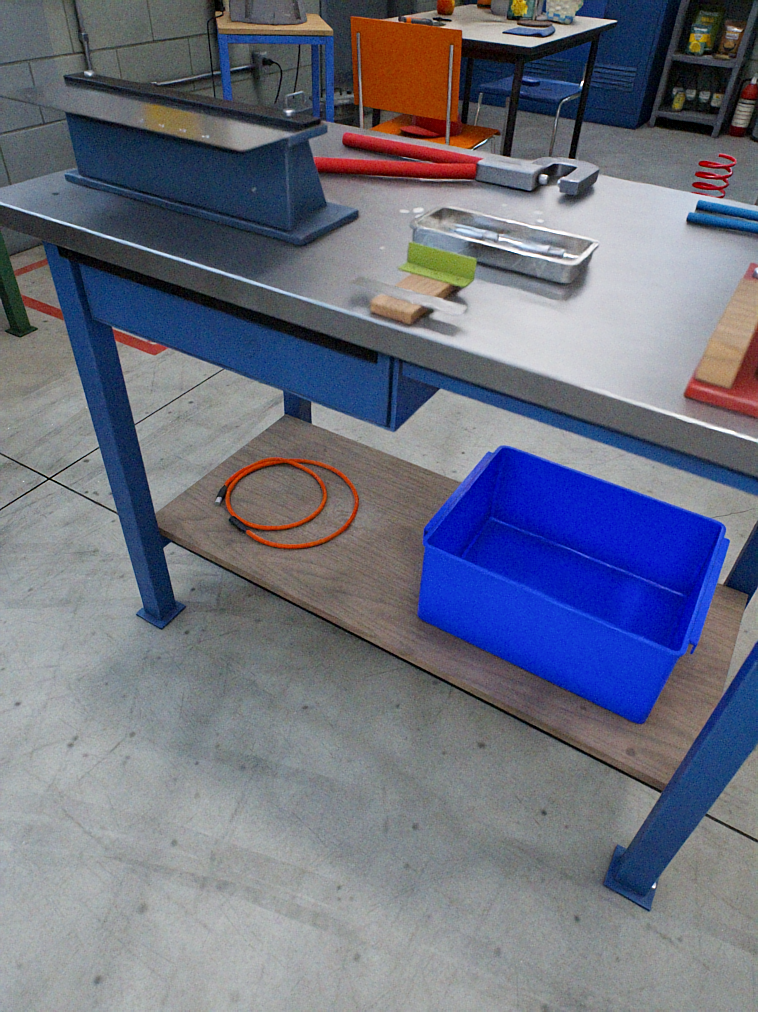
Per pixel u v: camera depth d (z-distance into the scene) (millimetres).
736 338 541
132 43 2803
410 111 2395
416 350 643
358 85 2419
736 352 537
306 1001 916
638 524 1153
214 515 1295
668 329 659
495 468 1217
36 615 1379
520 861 1062
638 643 908
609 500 1156
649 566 1188
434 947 970
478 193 945
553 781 1161
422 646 1087
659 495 1742
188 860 1043
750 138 4587
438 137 2570
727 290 733
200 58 3115
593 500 1173
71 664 1296
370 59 2346
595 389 573
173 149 804
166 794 1118
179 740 1190
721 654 1099
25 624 1362
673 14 4414
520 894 1026
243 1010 906
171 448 1808
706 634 1128
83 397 1970
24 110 2532
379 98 2418
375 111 2804
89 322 965
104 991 916
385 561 1223
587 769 1179
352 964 950
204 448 1813
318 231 794
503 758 1188
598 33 2999
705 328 663
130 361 2130
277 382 835
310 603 1144
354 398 784
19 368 2073
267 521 1289
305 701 1257
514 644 1037
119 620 1378
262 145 739
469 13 2988
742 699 723
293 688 1276
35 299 2419
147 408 1942
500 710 1263
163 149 811
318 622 1395
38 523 1577
